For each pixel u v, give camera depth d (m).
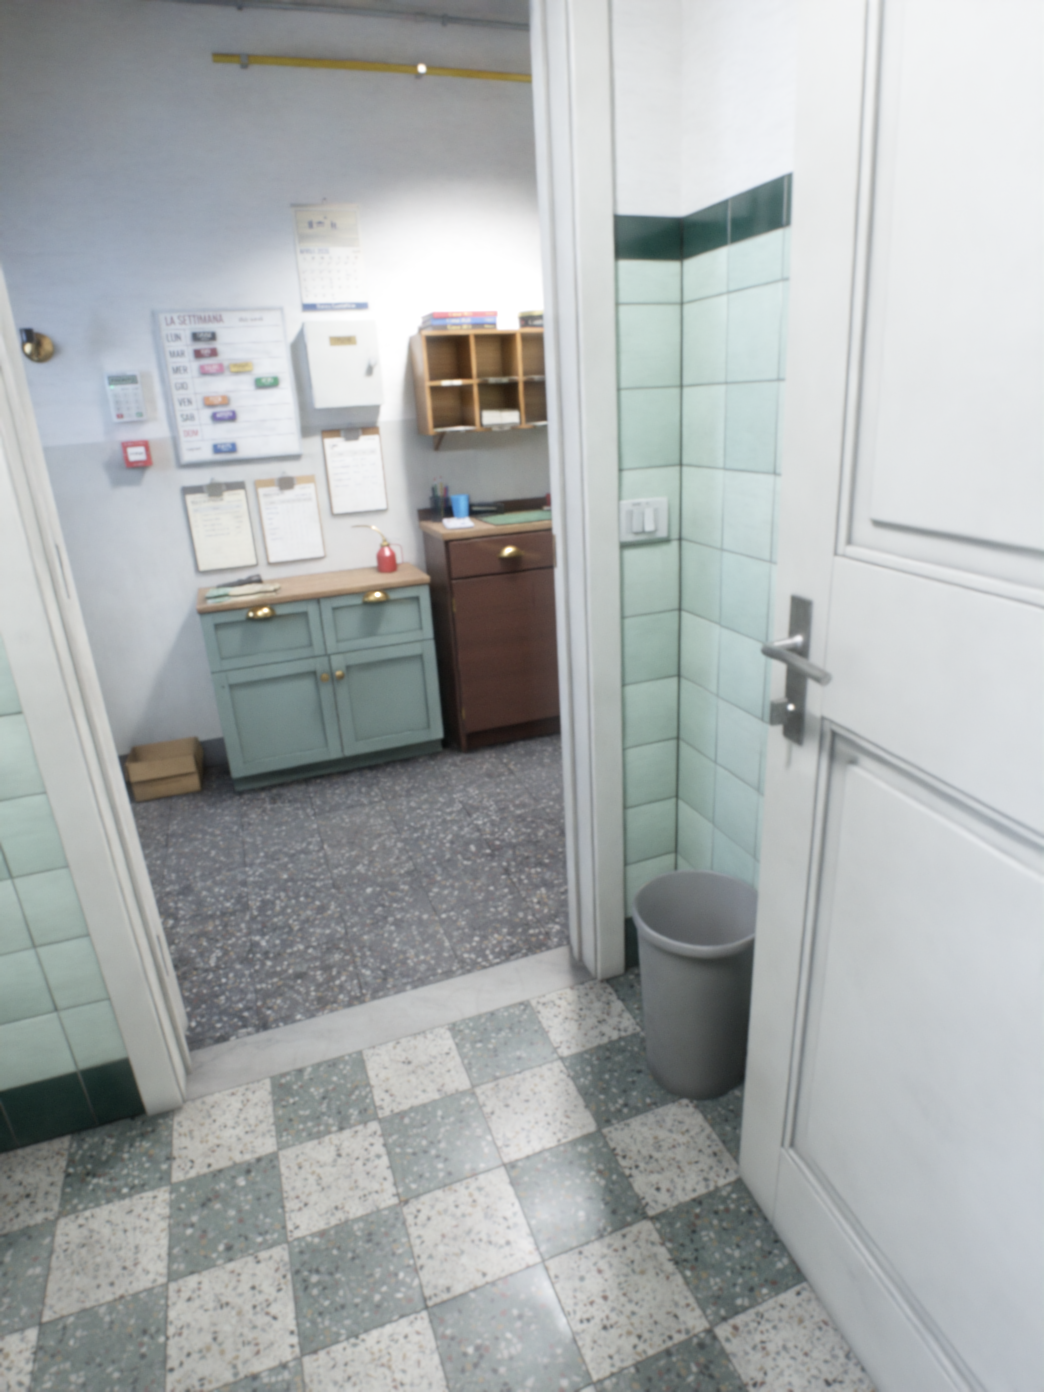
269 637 2.831
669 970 1.470
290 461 2.993
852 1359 1.117
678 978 1.465
